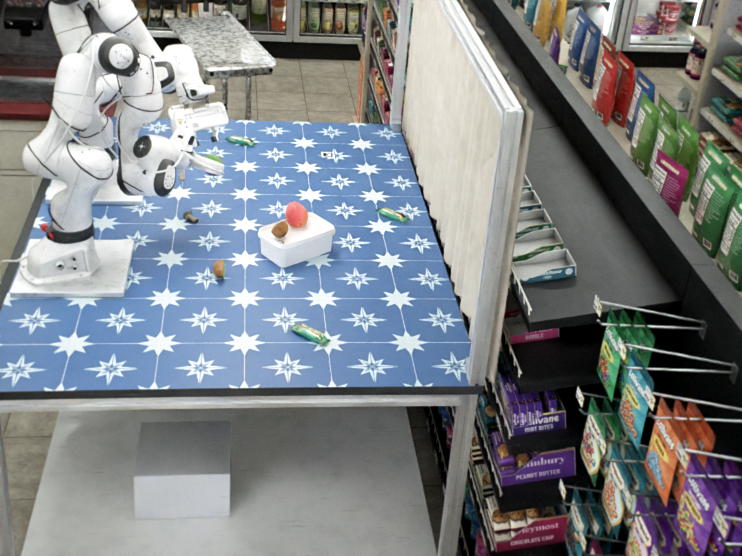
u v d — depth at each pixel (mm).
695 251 2639
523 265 2837
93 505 3207
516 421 2814
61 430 3498
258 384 2715
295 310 3035
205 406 2727
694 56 6271
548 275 2763
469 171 3048
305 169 3885
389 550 3122
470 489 3239
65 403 2689
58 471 3328
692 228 3130
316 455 3466
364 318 3023
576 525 2750
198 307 3016
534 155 3421
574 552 2760
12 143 4283
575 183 3222
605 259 2827
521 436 2825
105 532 3115
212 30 5146
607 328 2536
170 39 7440
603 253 2855
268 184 3753
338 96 7006
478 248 2948
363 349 2885
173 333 2893
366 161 3986
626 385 2400
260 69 4737
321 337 2889
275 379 2739
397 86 4211
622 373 2510
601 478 2938
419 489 3358
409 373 2802
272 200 3644
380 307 3081
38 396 2646
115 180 3621
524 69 4054
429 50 3755
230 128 4174
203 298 3059
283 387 2713
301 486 3333
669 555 2121
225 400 2737
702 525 2031
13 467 3674
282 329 2945
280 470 3391
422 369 2822
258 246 3351
